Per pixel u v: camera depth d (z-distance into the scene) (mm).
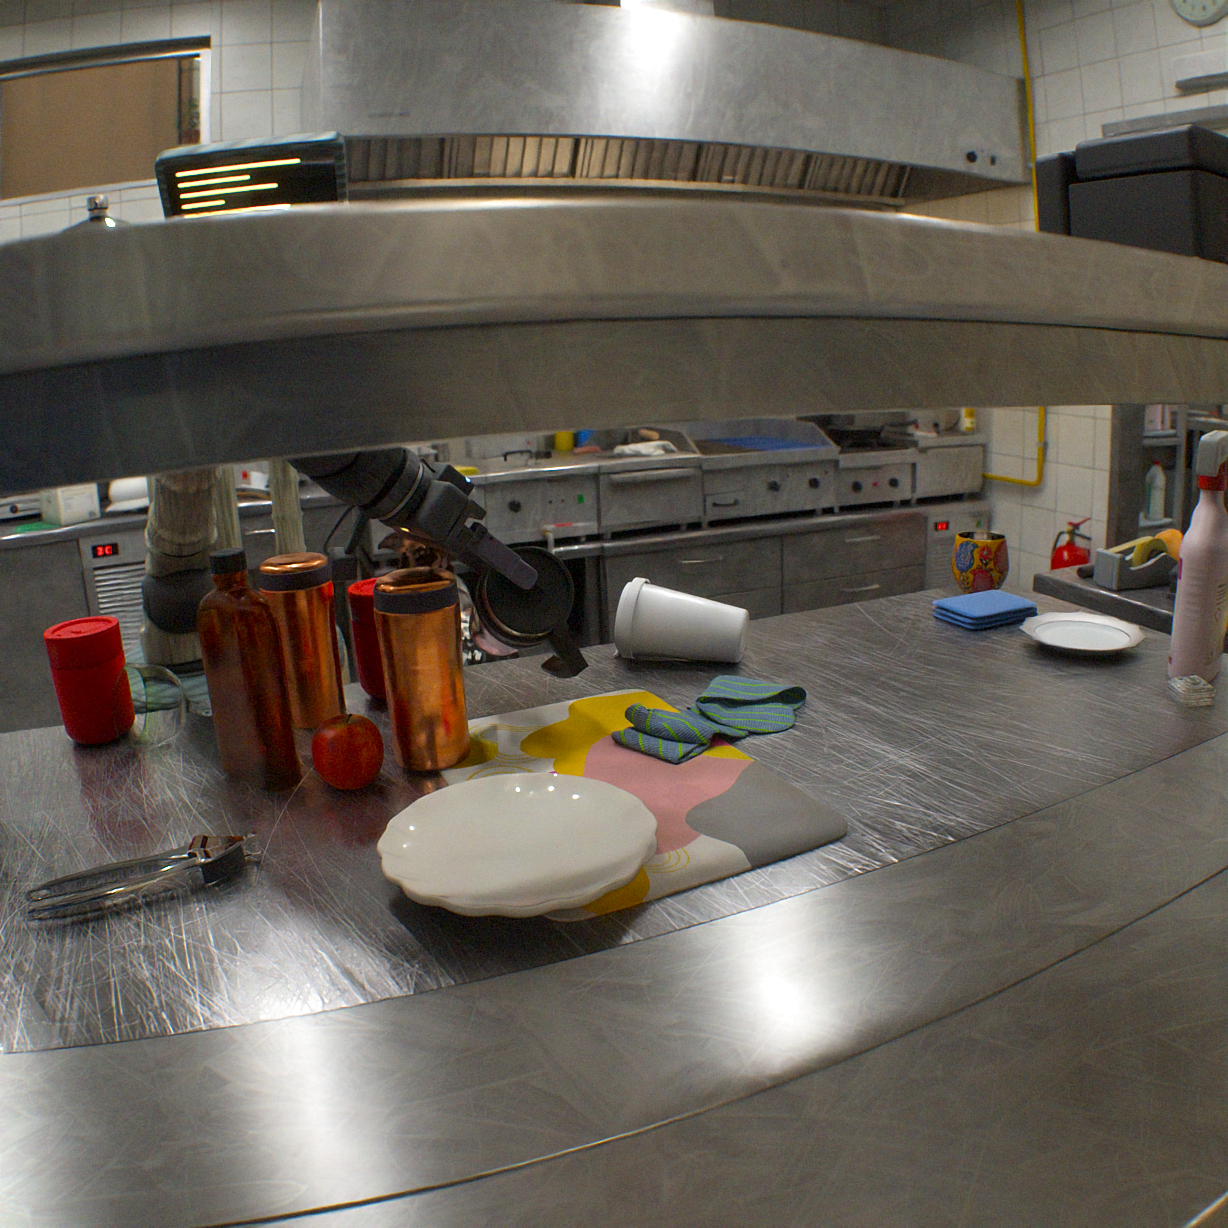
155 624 1242
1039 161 741
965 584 1298
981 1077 419
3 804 759
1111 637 1065
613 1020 496
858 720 897
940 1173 360
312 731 934
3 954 534
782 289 311
